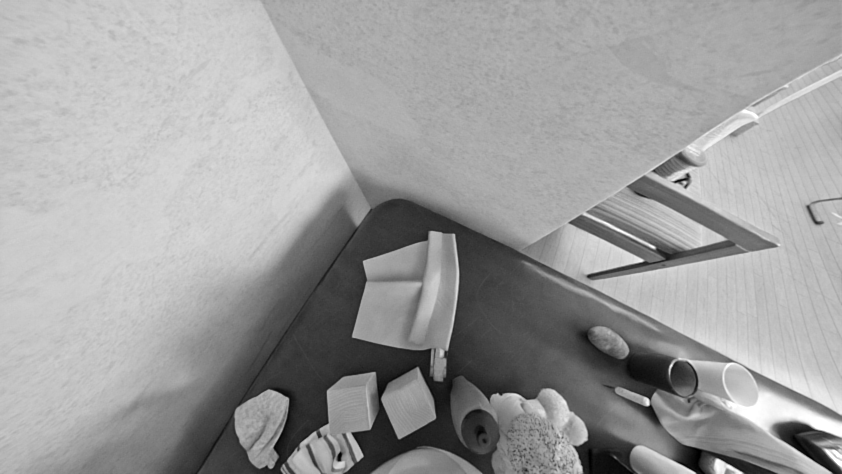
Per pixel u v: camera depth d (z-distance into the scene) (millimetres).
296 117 454
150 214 290
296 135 477
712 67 136
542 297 482
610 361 430
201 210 363
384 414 403
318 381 424
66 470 308
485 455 373
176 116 267
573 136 259
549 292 486
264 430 377
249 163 408
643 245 630
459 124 337
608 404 399
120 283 284
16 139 167
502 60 223
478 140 348
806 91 1109
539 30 182
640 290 965
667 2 123
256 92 353
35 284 207
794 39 111
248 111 358
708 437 318
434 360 417
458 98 296
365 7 235
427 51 254
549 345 444
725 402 361
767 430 361
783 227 1085
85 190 213
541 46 193
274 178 479
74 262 227
